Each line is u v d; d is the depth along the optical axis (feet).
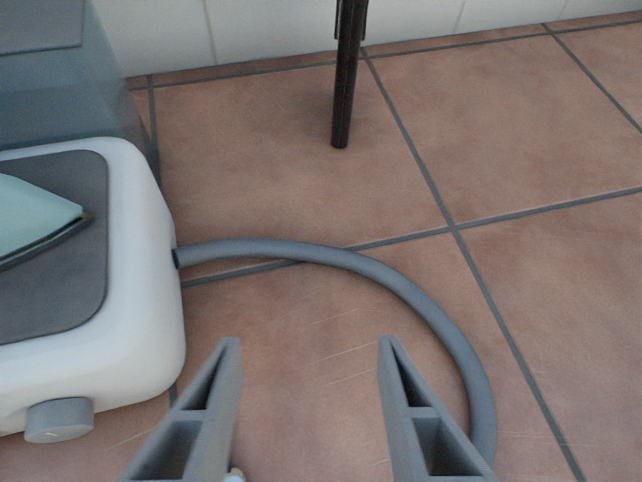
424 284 1.123
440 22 1.687
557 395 0.980
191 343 1.020
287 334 1.039
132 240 0.789
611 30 1.786
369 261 1.096
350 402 0.958
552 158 1.381
